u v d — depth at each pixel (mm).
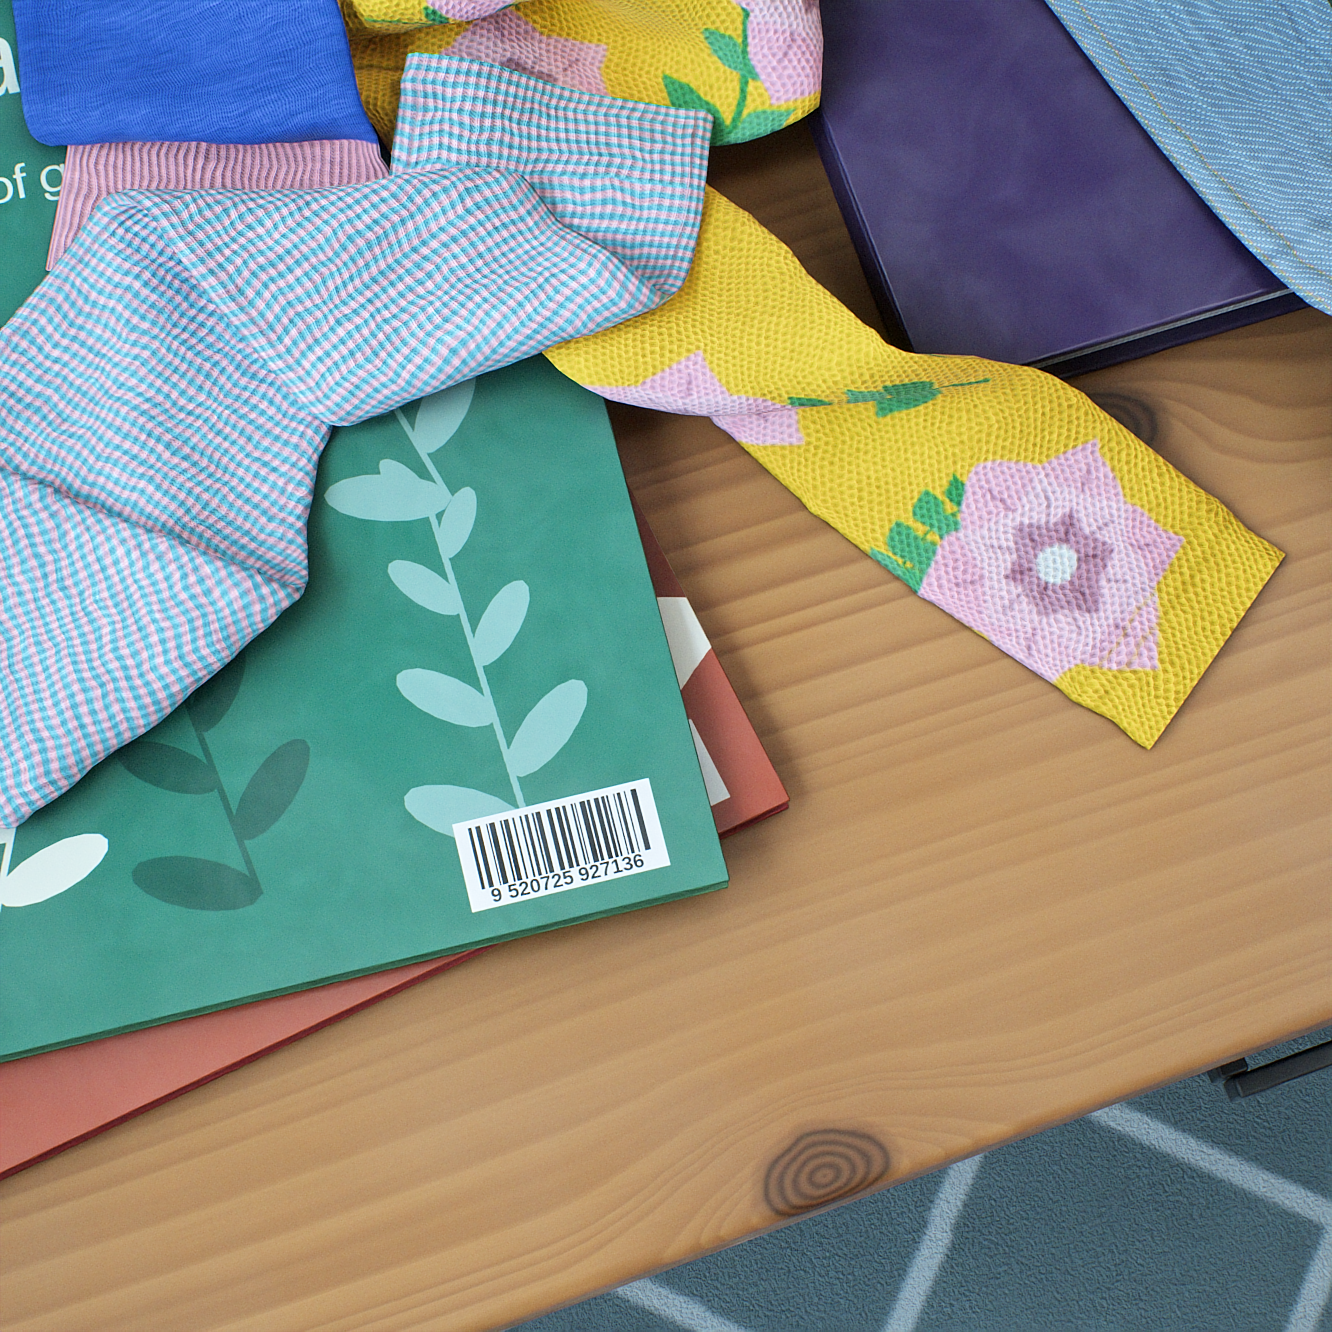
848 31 632
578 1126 575
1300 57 628
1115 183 621
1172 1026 582
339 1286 565
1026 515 613
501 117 613
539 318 589
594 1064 579
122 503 593
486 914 573
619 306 589
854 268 636
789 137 646
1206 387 627
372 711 586
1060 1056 580
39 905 573
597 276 588
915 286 613
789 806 597
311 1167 573
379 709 586
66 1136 566
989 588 610
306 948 570
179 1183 571
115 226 608
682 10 614
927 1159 575
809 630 609
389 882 575
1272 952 587
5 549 589
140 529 584
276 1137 574
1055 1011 583
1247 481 620
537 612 593
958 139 624
